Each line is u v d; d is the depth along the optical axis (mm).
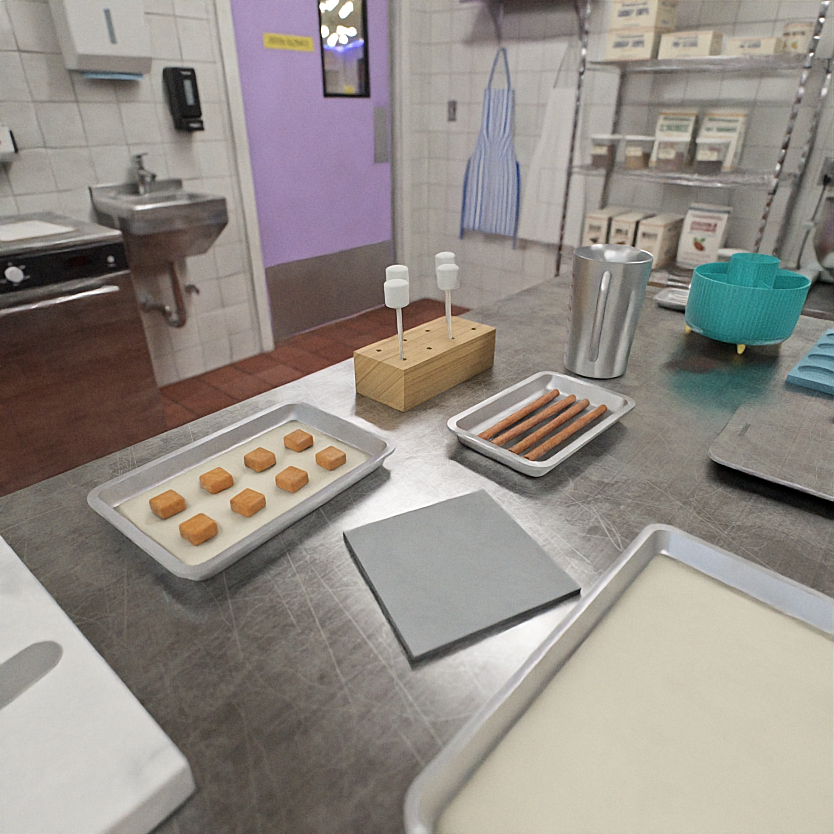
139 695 383
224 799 326
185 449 606
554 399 766
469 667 403
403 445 663
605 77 2856
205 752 350
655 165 2707
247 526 528
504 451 606
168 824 315
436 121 3584
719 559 472
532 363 874
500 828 309
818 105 2329
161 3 2308
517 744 350
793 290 852
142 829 305
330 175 3261
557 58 2973
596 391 742
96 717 337
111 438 2074
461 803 320
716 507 565
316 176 3192
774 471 589
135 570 484
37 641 384
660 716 367
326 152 3191
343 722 367
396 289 674
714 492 587
